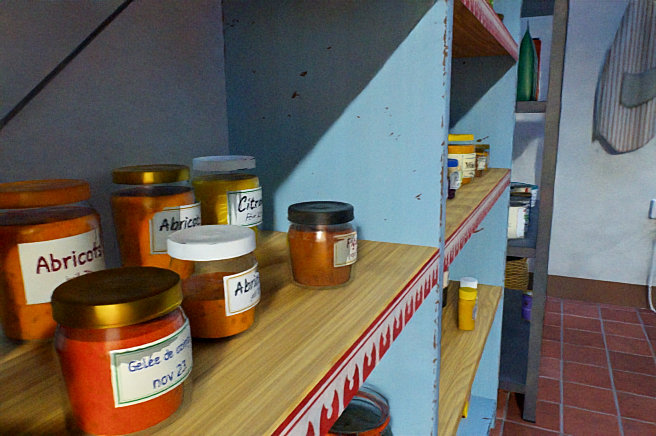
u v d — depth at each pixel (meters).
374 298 0.417
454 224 0.688
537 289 1.476
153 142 0.564
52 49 0.445
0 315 0.344
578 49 2.349
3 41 0.406
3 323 0.344
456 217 0.734
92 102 0.487
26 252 0.322
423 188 0.569
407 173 0.574
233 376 0.295
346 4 0.566
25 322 0.337
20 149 0.425
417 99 0.553
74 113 0.470
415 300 0.489
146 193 0.449
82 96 0.476
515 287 2.421
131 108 0.532
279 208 0.655
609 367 1.890
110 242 0.520
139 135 0.545
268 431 0.244
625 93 2.227
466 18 0.795
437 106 0.546
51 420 0.254
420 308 0.599
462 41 1.053
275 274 0.482
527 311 2.014
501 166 1.373
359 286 0.446
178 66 0.591
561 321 2.309
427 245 0.580
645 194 2.347
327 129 0.605
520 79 1.478
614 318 2.330
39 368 0.307
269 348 0.330
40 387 0.286
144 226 0.433
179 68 0.593
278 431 0.249
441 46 0.532
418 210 0.577
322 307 0.399
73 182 0.367
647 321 2.294
